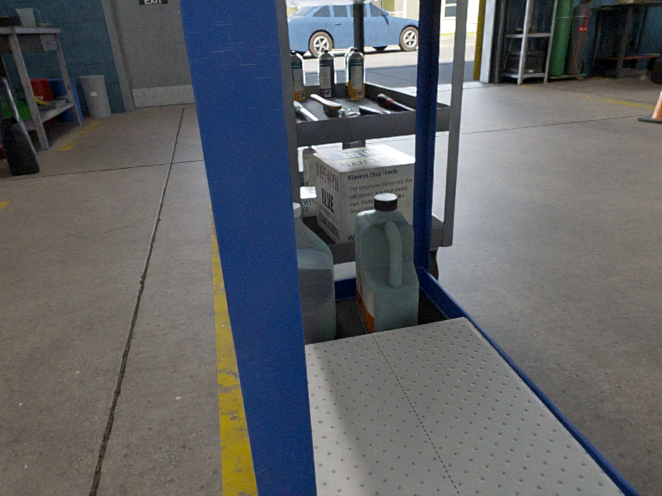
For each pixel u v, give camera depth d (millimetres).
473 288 1529
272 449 261
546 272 1602
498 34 6074
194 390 1154
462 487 594
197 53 175
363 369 807
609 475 647
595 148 3035
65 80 4586
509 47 6207
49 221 2282
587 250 1736
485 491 588
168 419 1071
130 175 2970
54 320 1473
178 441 1012
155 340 1351
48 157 3537
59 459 983
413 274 966
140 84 5526
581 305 1411
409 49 13828
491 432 671
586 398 1070
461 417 699
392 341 874
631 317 1344
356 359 832
